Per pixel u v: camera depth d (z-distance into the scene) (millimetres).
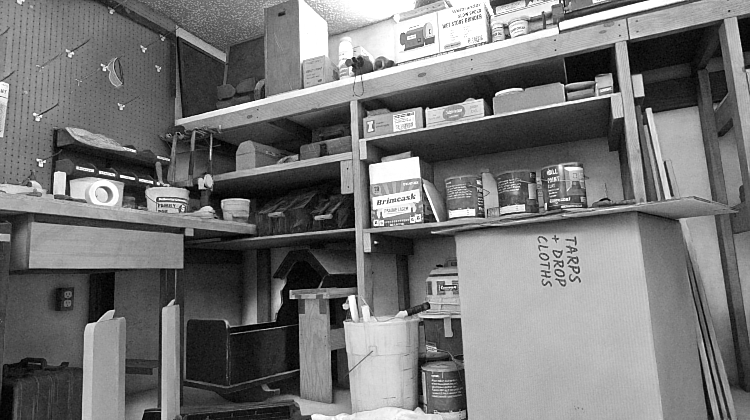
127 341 2427
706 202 1174
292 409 836
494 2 2158
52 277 2124
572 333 1361
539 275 1442
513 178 1985
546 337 1413
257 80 2645
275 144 3263
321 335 2114
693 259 1687
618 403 1263
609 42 1848
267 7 2801
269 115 2523
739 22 1906
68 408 1583
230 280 3154
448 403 1689
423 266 2715
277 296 3117
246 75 2859
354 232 2322
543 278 1432
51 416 1542
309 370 2143
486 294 1564
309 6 2810
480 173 2465
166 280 2051
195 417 832
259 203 3211
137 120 2587
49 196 1767
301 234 2354
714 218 2156
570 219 1388
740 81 1654
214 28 3004
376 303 2813
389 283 2792
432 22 2207
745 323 1961
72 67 2281
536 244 1455
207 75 3101
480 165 2640
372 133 2257
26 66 2090
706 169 2190
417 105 2670
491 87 2396
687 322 1489
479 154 2623
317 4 2794
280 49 2563
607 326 1295
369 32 3043
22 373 1524
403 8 2876
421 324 2361
